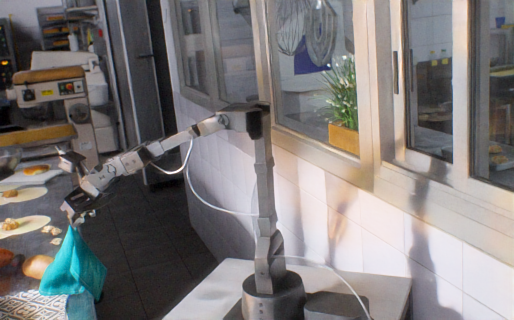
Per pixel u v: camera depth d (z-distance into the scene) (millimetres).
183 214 4067
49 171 2312
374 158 1364
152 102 4378
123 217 4125
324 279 1297
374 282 1261
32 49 8391
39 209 1890
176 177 4578
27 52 8376
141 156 1115
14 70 7564
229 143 2569
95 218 4161
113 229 3909
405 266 1326
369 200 1429
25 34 8315
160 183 4869
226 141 2612
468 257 1097
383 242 1400
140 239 3688
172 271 3186
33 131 3073
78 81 4518
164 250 3480
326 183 1655
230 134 2525
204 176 3181
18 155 2388
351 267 1598
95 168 1196
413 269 1292
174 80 3514
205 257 3325
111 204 4440
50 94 4467
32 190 2114
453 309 1174
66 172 2326
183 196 4464
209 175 3060
